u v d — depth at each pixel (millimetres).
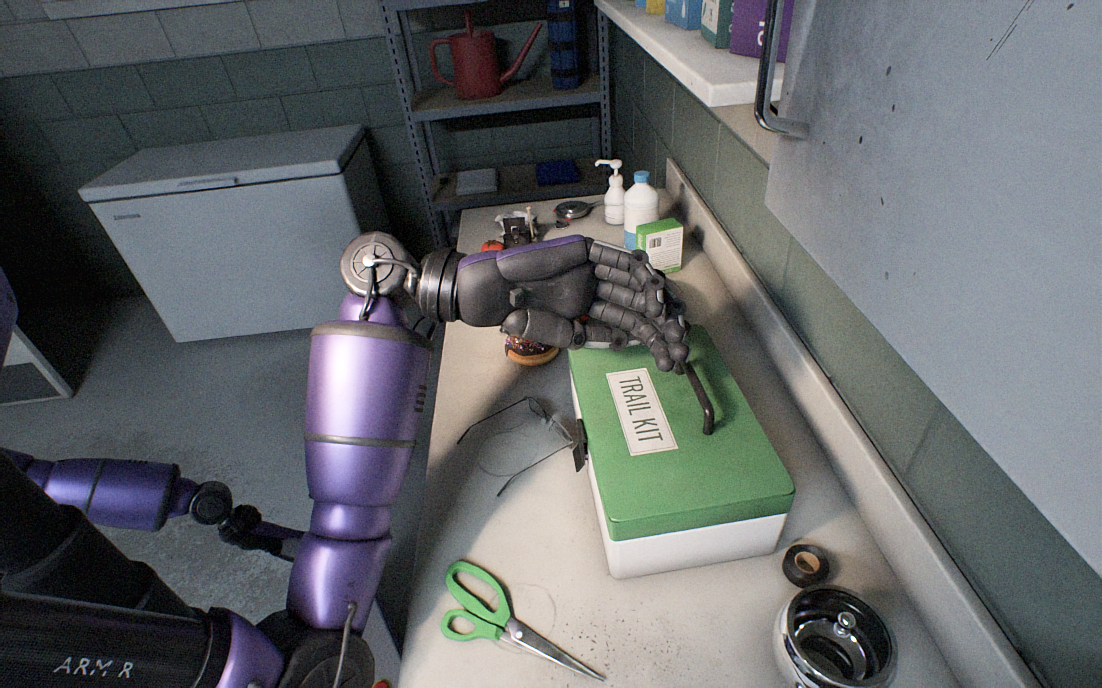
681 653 627
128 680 451
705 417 694
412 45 2597
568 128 2896
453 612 678
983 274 240
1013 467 235
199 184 2276
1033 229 213
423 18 2538
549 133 2901
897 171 289
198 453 2222
